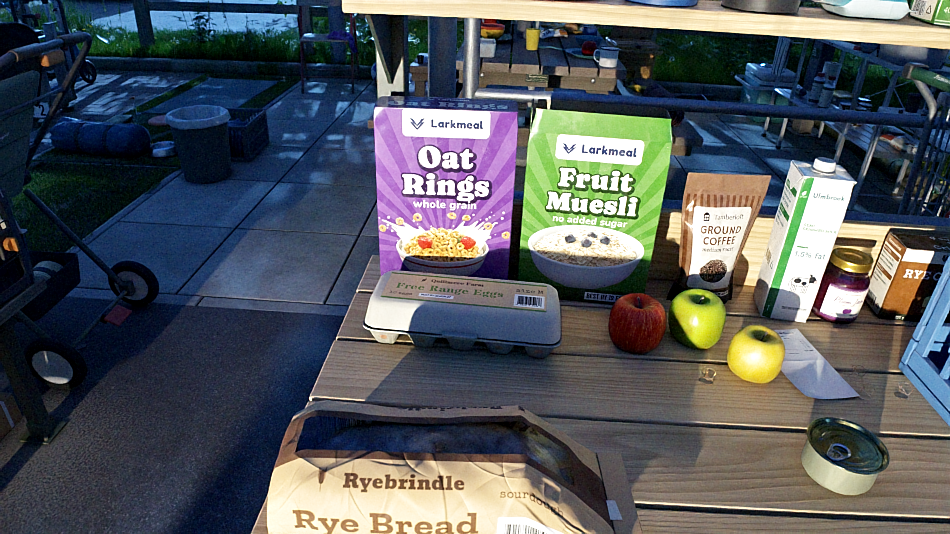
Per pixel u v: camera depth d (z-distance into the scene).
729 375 0.779
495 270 0.899
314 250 2.750
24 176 2.029
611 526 0.554
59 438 1.710
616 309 0.803
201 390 1.916
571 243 0.873
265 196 3.270
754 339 0.749
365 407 0.564
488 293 0.797
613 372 0.777
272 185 3.389
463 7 0.675
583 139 0.799
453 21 0.982
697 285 0.894
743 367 0.755
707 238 0.863
